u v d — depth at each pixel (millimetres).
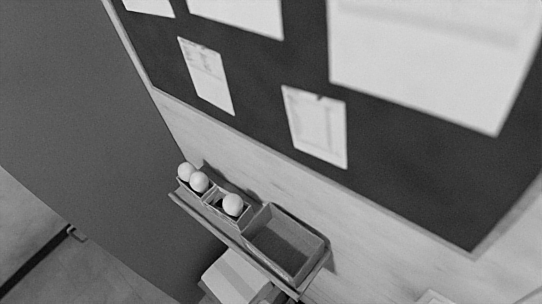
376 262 677
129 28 688
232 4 405
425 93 302
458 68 261
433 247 491
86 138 841
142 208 1127
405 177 409
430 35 259
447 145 327
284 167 664
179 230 1359
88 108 810
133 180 1040
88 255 2125
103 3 722
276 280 769
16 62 622
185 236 1414
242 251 836
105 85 822
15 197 1822
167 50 633
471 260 421
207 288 1598
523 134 256
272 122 546
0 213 1774
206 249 1610
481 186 329
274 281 769
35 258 2094
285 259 810
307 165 566
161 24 574
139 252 1212
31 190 768
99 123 855
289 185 711
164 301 1833
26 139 709
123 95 879
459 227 399
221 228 907
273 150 614
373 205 503
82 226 947
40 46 650
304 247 824
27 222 1951
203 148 959
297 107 464
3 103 634
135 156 1005
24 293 1976
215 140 838
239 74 512
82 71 755
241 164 829
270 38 403
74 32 698
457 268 483
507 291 429
